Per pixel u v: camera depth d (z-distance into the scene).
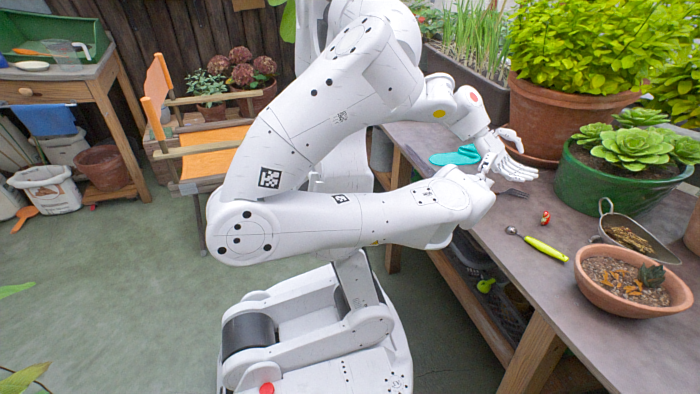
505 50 1.384
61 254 1.967
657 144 0.888
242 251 0.444
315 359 1.091
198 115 2.534
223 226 0.424
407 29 0.442
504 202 1.042
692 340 0.732
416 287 1.763
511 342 1.130
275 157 0.419
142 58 2.346
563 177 1.014
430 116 0.910
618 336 0.724
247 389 1.032
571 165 0.974
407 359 1.113
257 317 1.118
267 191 0.430
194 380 1.432
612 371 0.673
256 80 2.407
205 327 1.607
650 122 0.953
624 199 0.927
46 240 2.052
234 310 1.133
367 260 0.967
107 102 1.905
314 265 1.875
